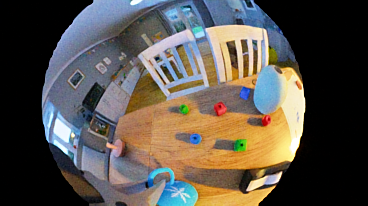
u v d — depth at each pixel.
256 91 0.126
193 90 0.685
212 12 1.223
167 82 0.690
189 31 0.339
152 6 1.343
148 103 1.672
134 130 0.311
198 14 1.808
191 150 0.179
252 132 0.125
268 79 0.075
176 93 0.760
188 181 0.133
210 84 1.211
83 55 0.980
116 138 0.343
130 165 0.220
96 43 1.328
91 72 1.372
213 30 0.193
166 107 0.300
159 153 0.210
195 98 0.263
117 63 2.364
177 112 0.265
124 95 2.056
